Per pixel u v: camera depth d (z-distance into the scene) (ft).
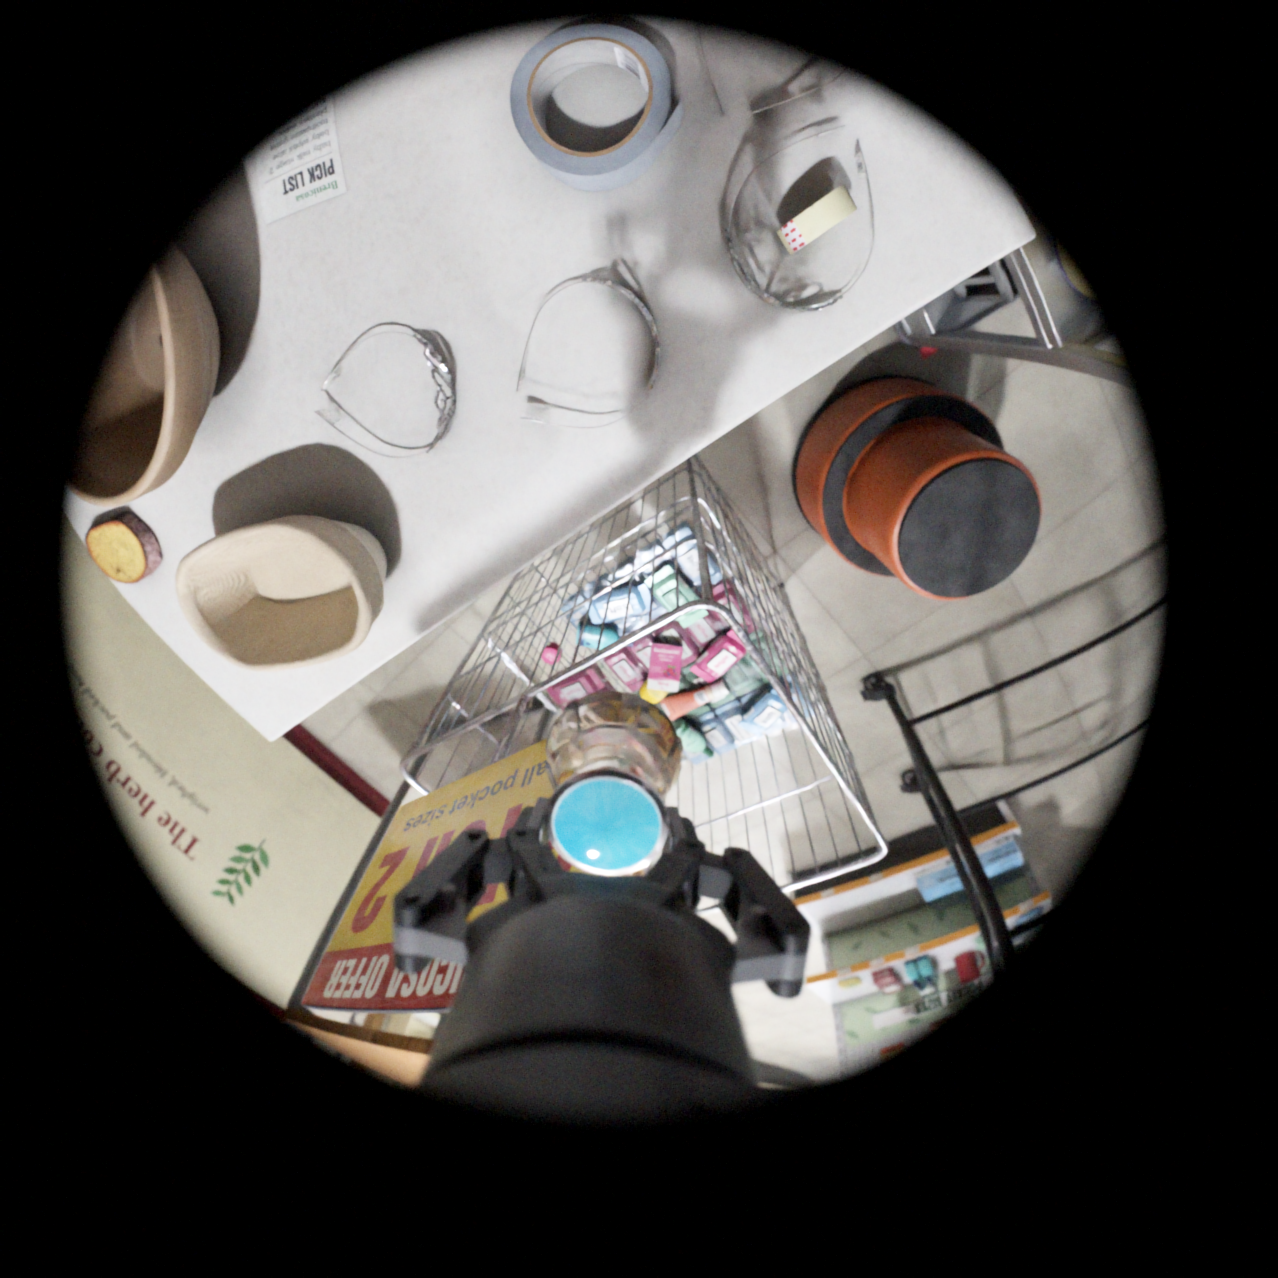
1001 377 3.314
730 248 1.124
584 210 1.150
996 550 2.539
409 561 1.681
